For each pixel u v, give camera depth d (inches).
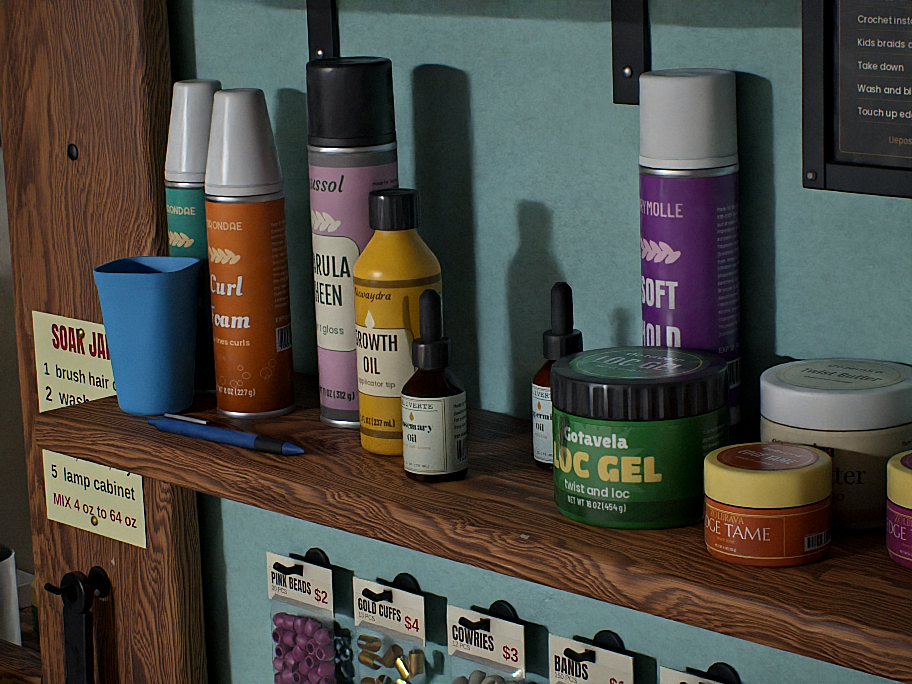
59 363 72.20
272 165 60.41
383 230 56.31
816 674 55.20
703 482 50.39
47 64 70.00
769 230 53.91
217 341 61.32
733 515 47.41
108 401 63.87
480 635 62.22
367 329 56.60
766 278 54.22
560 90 57.83
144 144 67.32
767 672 56.28
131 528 70.97
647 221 53.30
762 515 47.15
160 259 63.02
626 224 57.03
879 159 50.89
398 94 62.01
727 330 53.50
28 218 72.12
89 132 69.07
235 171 59.99
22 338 73.51
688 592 46.94
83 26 68.37
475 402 61.94
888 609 44.73
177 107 62.88
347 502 54.08
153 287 60.62
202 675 71.22
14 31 70.93
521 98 58.82
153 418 61.79
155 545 70.30
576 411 50.34
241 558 70.44
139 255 68.35
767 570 47.34
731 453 48.55
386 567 65.70
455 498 53.30
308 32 63.79
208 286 63.39
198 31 67.56
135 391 61.61
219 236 60.48
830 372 50.90
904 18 49.80
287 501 55.66
